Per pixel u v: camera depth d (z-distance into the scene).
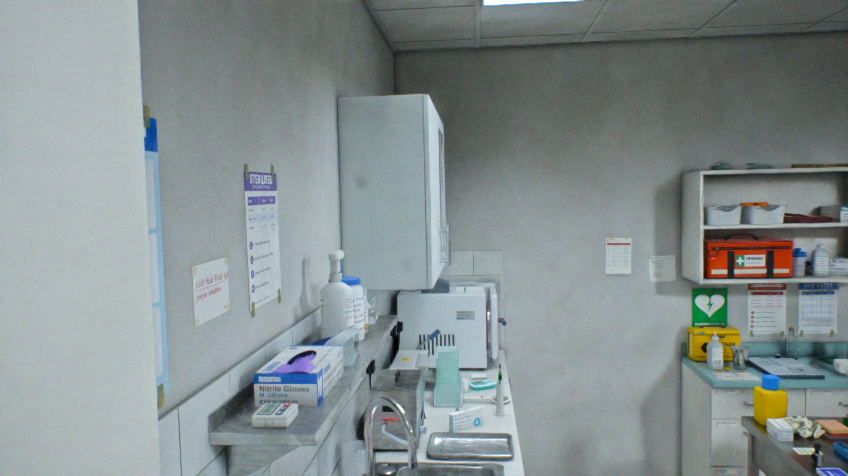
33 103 0.280
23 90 0.274
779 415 2.544
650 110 3.582
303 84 1.761
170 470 0.952
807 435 2.417
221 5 1.202
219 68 1.187
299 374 1.206
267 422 1.100
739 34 3.489
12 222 0.266
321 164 1.946
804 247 3.537
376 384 2.316
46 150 0.288
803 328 3.577
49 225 0.289
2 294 0.260
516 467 2.108
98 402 0.323
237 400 1.206
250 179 1.335
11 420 0.263
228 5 1.236
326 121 2.021
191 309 1.054
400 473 2.112
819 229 3.524
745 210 3.361
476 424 2.491
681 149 3.580
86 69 0.319
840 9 3.049
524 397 3.747
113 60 0.342
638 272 3.643
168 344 0.974
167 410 0.967
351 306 1.662
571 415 3.728
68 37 0.305
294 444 1.071
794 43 3.491
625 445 3.709
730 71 3.530
